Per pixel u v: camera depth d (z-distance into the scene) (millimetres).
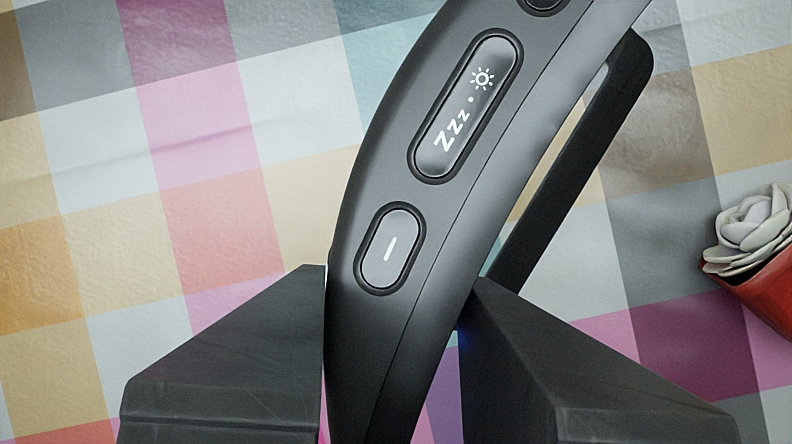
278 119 493
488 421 171
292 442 120
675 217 480
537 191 284
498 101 192
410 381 195
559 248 485
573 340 162
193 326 503
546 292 487
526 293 488
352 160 492
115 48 498
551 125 190
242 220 498
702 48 474
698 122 477
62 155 504
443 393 494
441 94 194
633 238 482
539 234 287
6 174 507
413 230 195
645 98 478
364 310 196
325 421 500
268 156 495
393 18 486
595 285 485
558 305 487
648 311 484
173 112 498
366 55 488
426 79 194
